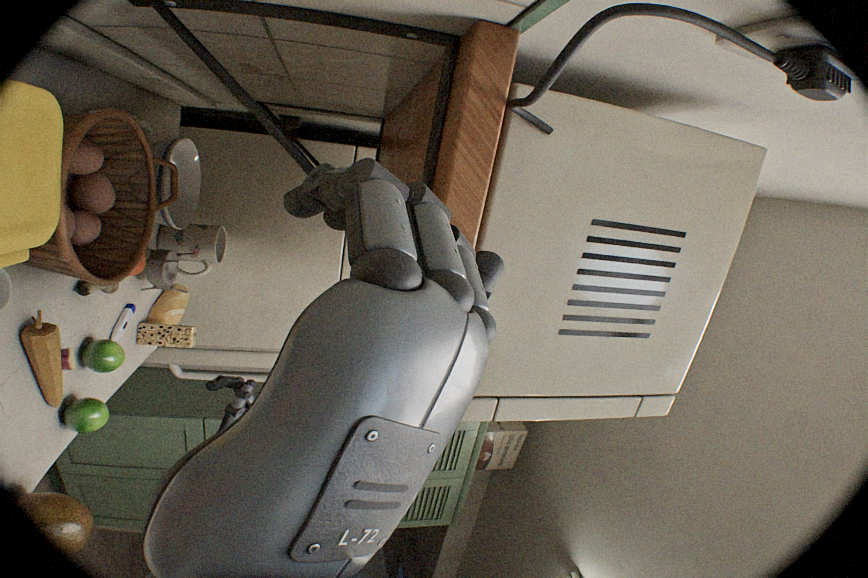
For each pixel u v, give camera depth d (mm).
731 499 1057
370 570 5286
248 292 908
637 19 206
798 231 984
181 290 635
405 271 102
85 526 312
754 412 1048
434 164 292
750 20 174
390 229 110
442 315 108
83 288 435
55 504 302
